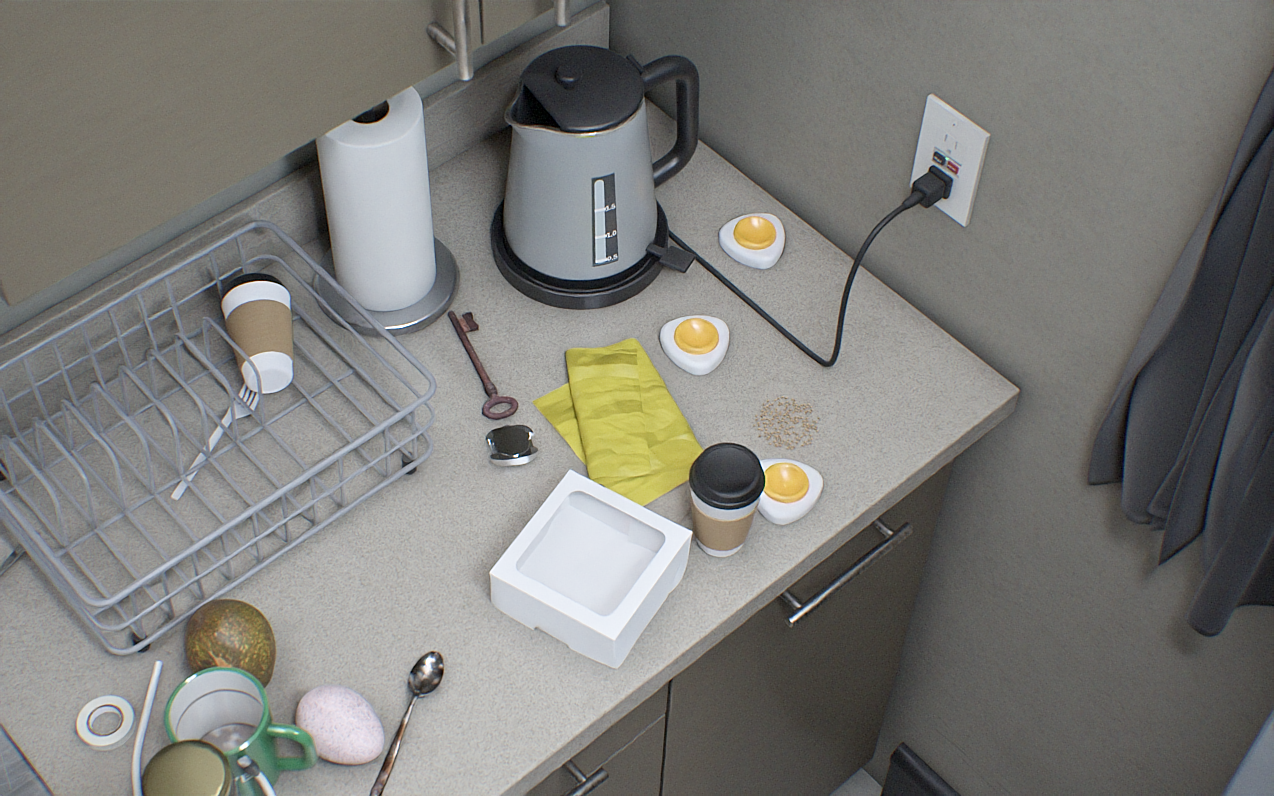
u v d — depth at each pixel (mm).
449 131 1958
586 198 1768
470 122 1973
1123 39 1476
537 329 1844
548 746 1557
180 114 1238
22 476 1720
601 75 1748
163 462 1733
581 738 1577
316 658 1606
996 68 1607
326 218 1907
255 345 1728
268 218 1845
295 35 1266
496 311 1858
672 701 1792
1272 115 1347
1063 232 1651
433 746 1555
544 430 1765
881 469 1744
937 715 2298
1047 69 1560
